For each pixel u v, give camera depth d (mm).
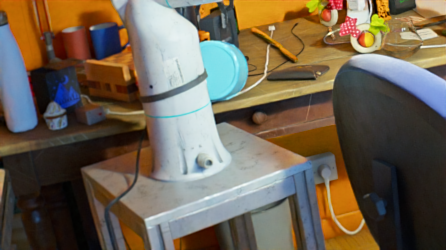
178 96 1538
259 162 1601
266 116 1965
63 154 1836
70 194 2398
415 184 1420
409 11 2438
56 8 2352
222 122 1936
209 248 2599
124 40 2429
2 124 1855
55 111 1776
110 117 1824
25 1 2320
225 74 1739
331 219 2714
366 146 1520
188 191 1502
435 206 1398
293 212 1605
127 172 1622
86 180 1662
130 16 1513
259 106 1956
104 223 1666
